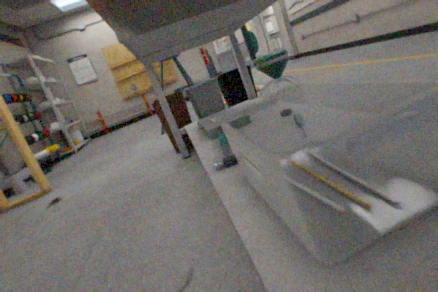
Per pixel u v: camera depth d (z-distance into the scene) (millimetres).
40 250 1189
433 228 346
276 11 5715
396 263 319
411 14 3032
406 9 3065
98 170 2333
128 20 673
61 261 1023
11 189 2906
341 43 4326
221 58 10265
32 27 4722
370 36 3706
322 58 4139
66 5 4558
